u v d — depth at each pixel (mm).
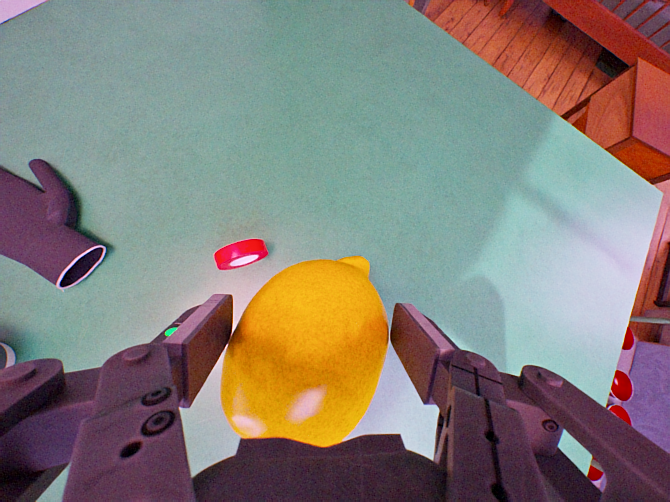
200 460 311
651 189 576
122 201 369
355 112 483
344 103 483
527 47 2004
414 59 545
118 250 352
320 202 424
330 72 496
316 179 433
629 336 1213
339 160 450
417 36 564
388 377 374
